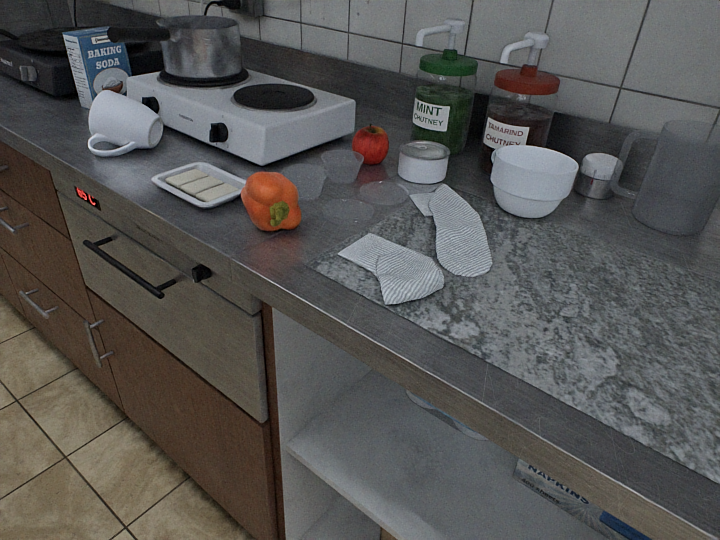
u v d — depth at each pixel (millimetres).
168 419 1202
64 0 1619
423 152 876
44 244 1252
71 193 998
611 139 905
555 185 726
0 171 1233
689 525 390
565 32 886
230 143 909
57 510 1302
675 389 501
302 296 599
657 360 534
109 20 1761
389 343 540
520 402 481
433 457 920
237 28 1022
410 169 864
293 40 1283
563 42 895
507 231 746
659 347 551
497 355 529
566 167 784
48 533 1254
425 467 902
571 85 915
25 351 1755
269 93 980
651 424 464
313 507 1144
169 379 1083
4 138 1023
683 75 805
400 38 1092
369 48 1151
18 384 1634
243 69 1112
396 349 533
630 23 821
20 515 1287
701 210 838
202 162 864
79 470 1397
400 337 548
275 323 762
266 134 856
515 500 858
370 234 713
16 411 1548
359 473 886
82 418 1538
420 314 579
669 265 689
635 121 874
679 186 868
